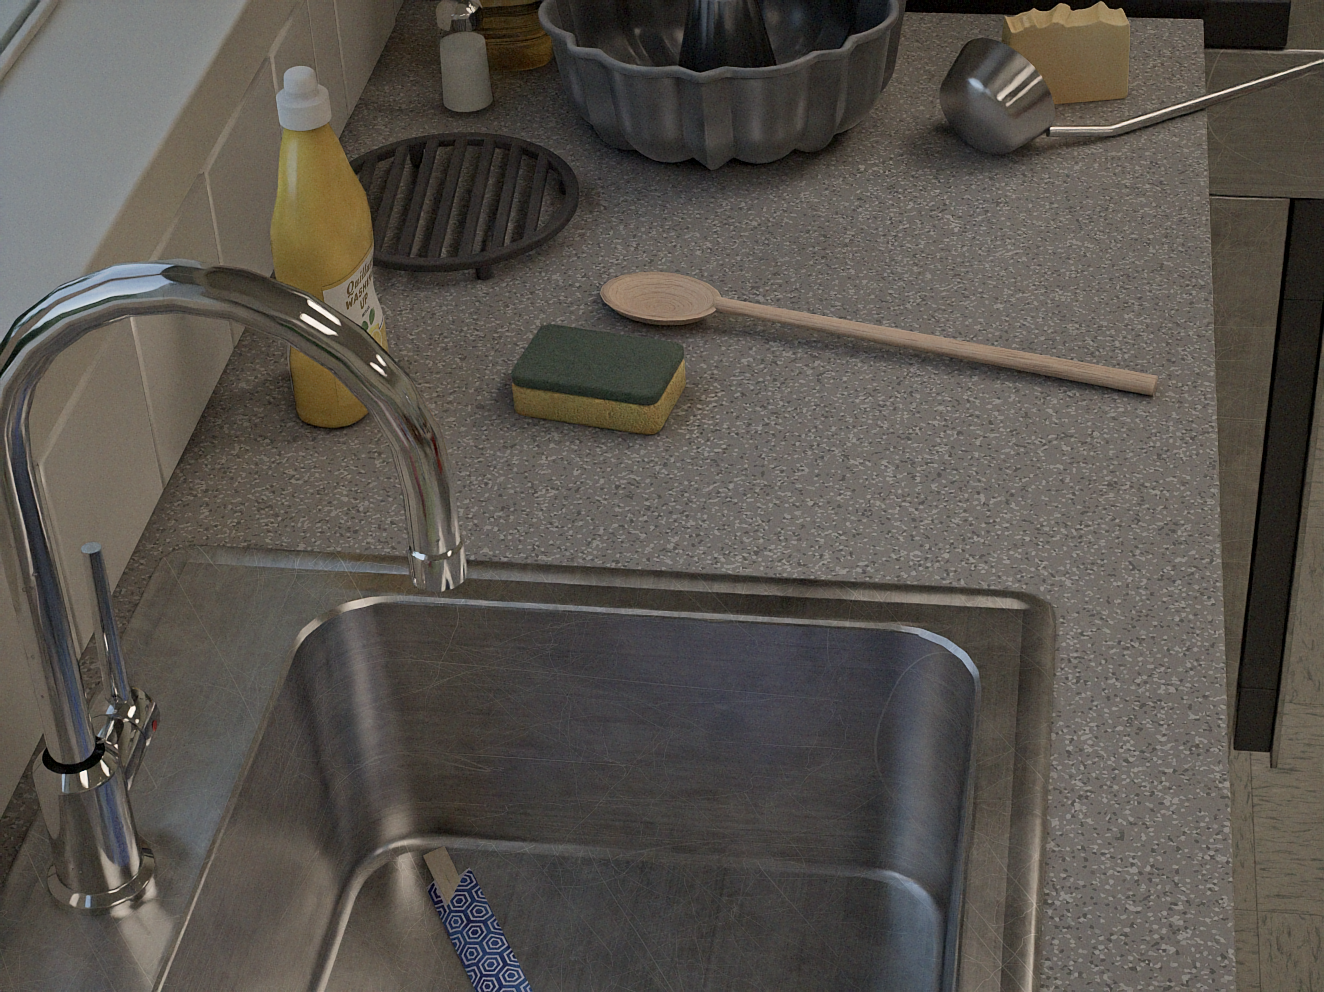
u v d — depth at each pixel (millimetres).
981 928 1259
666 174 1858
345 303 1581
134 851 1297
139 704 1323
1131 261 1737
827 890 1525
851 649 1455
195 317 1618
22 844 1336
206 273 1085
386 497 1565
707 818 1535
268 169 1752
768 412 1617
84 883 1289
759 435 1598
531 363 1619
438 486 1127
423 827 1570
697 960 1486
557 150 1893
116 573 1503
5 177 1528
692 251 1773
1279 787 2646
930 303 1708
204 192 1623
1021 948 1245
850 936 1495
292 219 1543
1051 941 1254
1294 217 2132
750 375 1651
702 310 1687
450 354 1686
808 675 1469
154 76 1622
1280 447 2264
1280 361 2214
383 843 1566
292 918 1447
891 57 1875
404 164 1858
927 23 2026
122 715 1314
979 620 1444
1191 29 1998
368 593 1489
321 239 1546
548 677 1497
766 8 1990
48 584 1197
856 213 1803
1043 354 1654
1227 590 2344
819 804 1517
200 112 1618
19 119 1585
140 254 1525
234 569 1512
